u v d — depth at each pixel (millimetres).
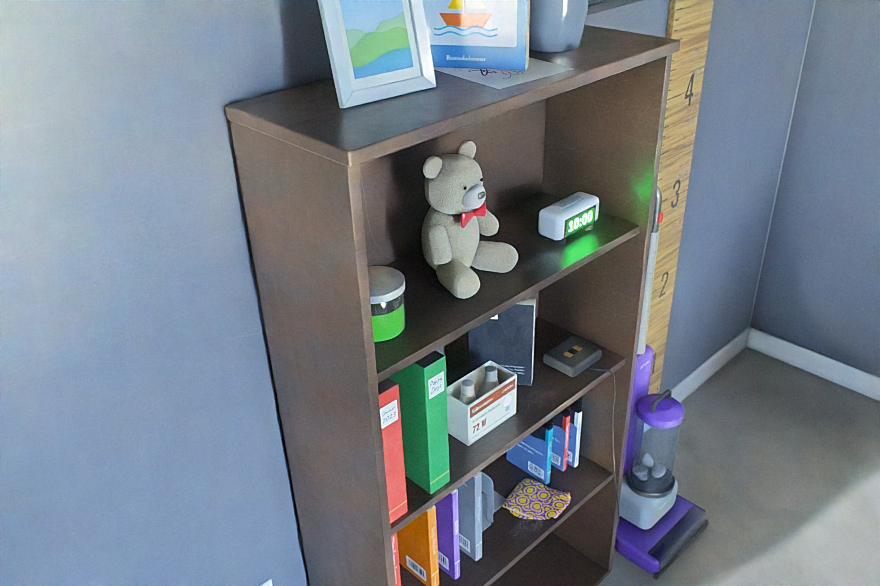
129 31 1050
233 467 1458
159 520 1378
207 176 1208
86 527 1277
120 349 1207
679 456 2649
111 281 1157
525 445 1970
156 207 1167
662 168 2171
